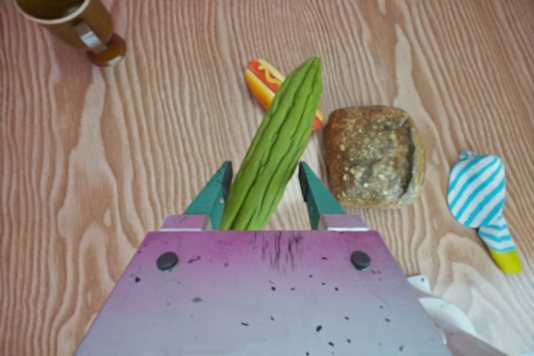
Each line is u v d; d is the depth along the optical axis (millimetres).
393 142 299
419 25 439
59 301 330
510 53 442
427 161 398
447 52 434
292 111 150
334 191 342
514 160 408
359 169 311
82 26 288
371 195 318
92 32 293
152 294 62
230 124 386
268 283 65
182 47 402
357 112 331
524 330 364
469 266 374
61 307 329
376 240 80
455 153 403
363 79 414
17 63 379
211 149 377
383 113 324
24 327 322
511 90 430
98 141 368
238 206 145
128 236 349
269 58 409
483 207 381
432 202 387
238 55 406
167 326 55
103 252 343
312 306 60
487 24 449
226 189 139
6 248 336
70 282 334
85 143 366
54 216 347
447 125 411
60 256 339
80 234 345
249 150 154
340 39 424
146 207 357
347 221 99
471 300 366
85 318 328
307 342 53
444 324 262
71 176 357
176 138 376
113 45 383
